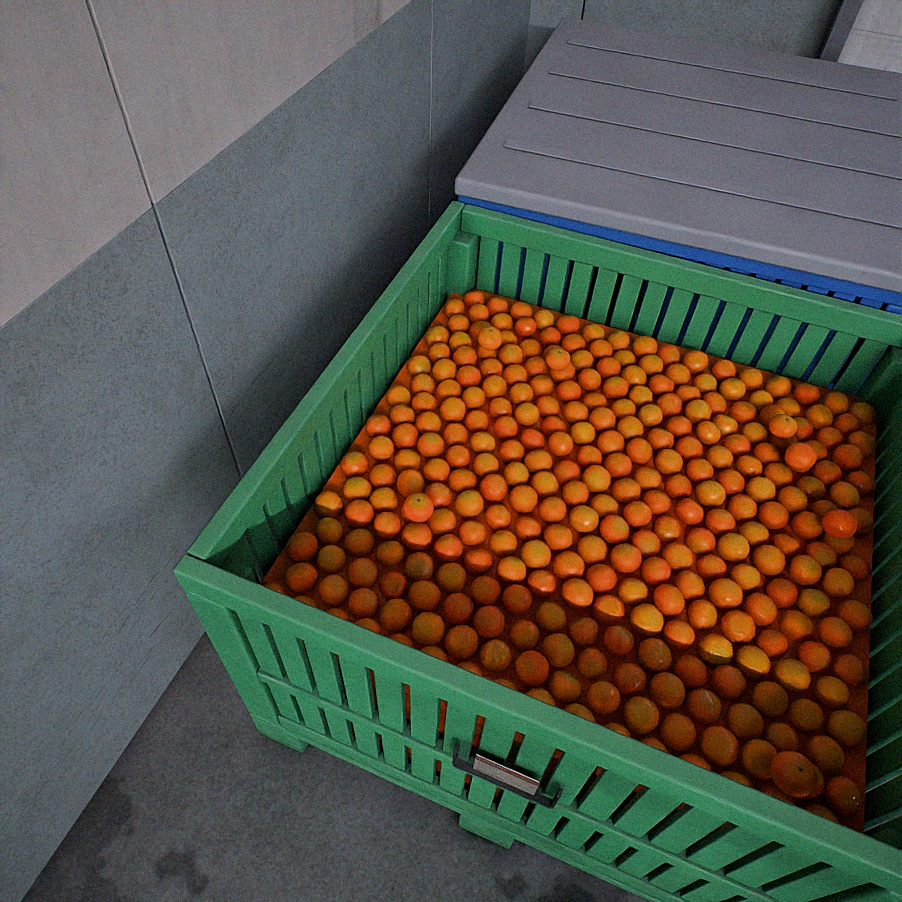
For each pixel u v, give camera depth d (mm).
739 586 1263
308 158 1535
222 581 1043
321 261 1742
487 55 2380
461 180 1732
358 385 1455
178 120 1134
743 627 1213
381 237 2039
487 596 1245
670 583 1305
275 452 1200
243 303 1479
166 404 1343
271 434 1789
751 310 1743
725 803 874
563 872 1481
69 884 1440
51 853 1466
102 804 1535
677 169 1788
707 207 1681
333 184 1675
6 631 1140
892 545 1318
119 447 1255
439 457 1476
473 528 1330
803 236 1616
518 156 1805
